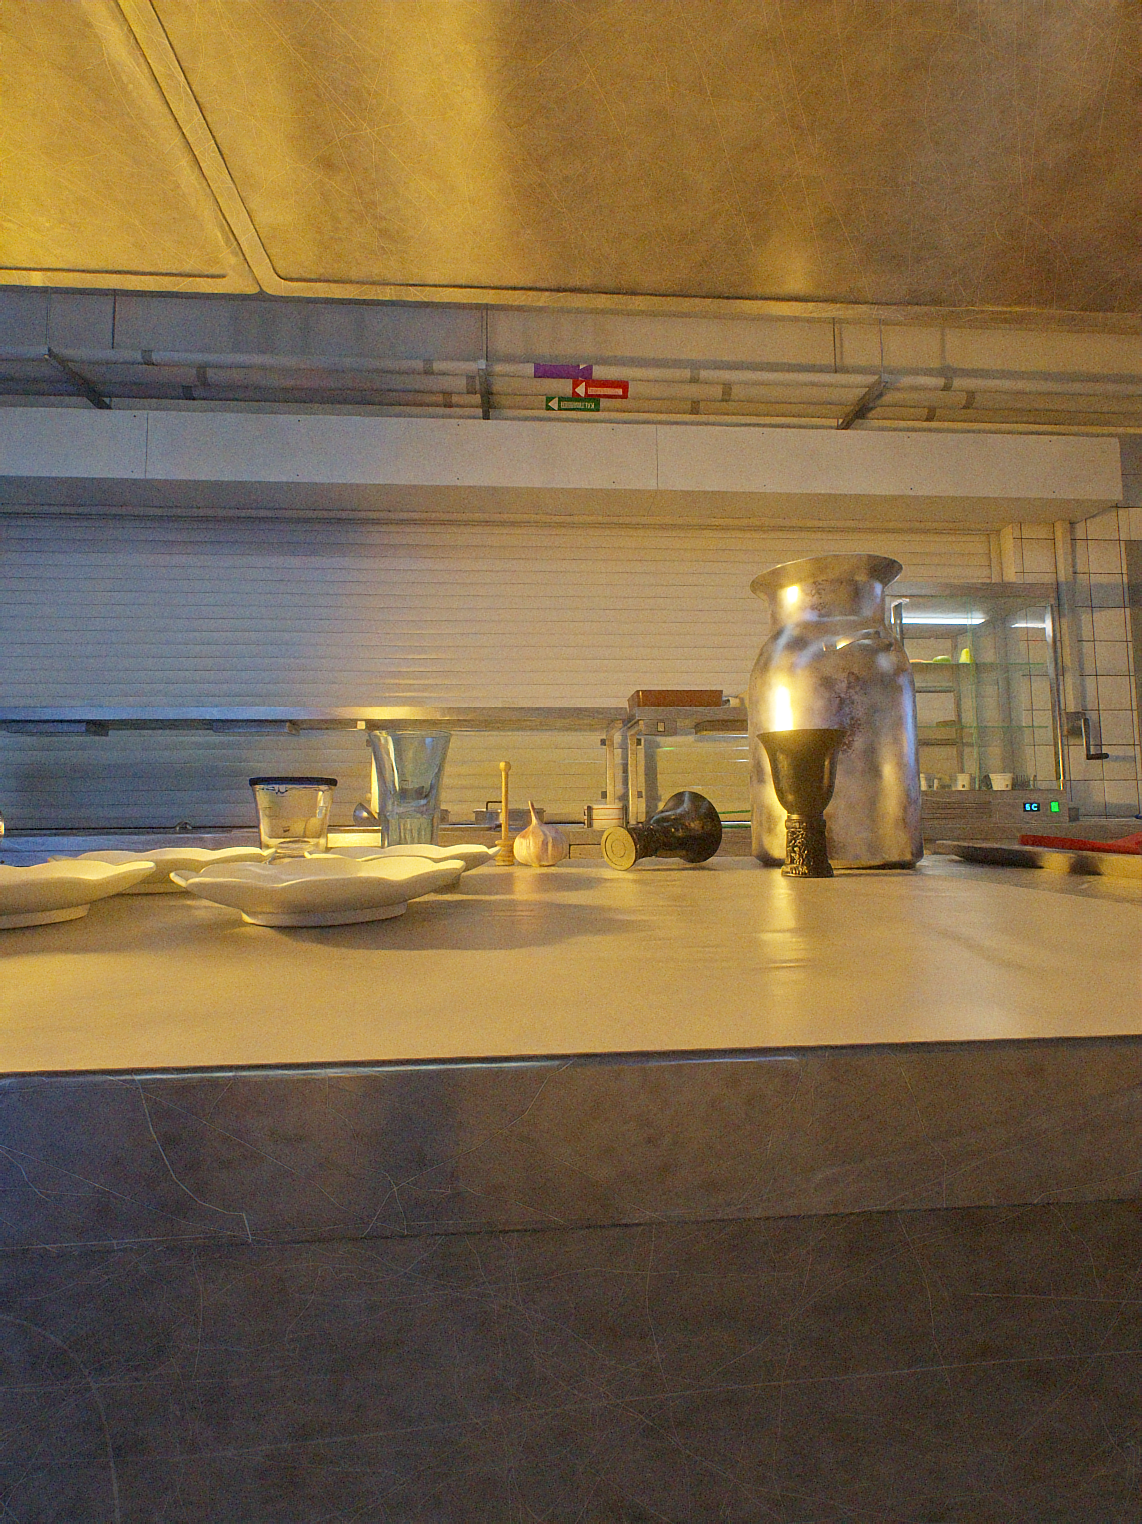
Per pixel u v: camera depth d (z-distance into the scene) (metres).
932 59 0.263
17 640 2.814
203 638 2.863
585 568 2.995
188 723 2.497
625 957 0.268
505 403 2.767
